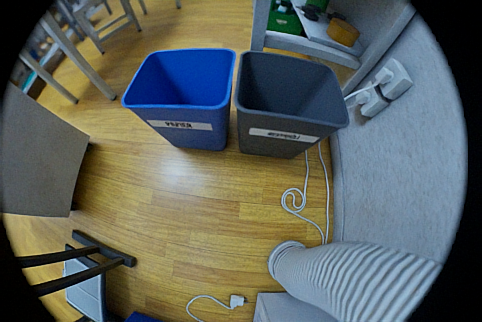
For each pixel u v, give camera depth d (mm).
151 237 505
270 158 603
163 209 541
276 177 578
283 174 582
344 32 306
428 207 162
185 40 882
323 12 403
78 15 517
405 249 193
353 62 351
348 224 432
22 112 223
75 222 504
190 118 358
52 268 402
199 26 950
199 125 392
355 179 439
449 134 122
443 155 138
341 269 163
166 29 962
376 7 239
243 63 388
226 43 854
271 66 401
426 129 181
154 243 498
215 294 440
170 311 409
